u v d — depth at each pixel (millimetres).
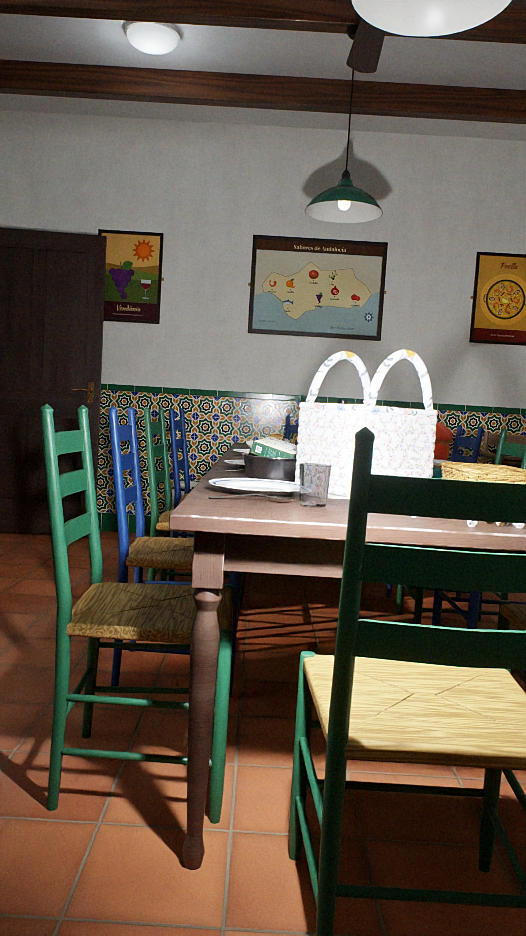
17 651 2626
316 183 4948
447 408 5062
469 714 1217
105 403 5084
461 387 5066
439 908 1377
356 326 5025
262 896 1381
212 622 1399
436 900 1108
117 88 4186
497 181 4938
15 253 4693
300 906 1359
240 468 2432
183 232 4984
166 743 1981
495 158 4925
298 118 4764
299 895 1390
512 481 1762
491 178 4937
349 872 1469
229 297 5021
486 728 1165
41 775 1775
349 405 1734
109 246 4987
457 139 4915
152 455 2976
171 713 2176
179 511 1362
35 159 4947
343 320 5022
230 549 1386
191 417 5089
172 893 1374
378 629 1053
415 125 4765
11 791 1695
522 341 5026
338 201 3399
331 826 1097
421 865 1506
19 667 2472
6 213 4981
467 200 4951
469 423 5079
